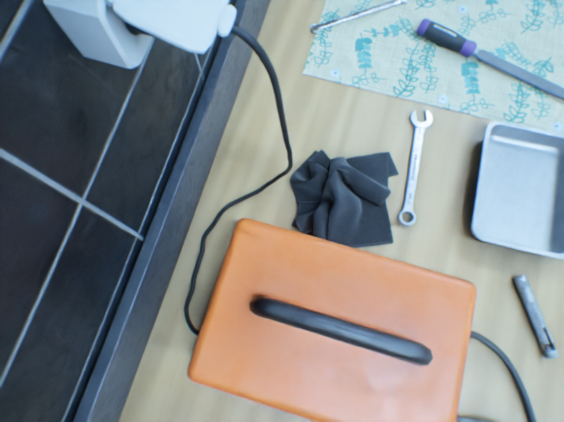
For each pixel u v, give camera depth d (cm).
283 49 76.9
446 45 74.7
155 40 44.2
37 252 34.7
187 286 65.5
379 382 45.7
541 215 67.7
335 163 65.5
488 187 69.0
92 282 45.3
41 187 32.9
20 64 27.7
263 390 45.6
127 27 31.4
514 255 66.4
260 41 77.4
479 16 78.2
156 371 62.2
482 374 61.7
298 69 75.8
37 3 27.7
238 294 48.4
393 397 45.3
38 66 29.2
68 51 31.7
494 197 68.5
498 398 60.9
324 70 75.5
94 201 41.1
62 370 44.3
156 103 48.4
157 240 55.4
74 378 47.5
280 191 69.6
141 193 51.1
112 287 50.5
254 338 47.1
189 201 64.0
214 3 29.7
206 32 29.2
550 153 70.5
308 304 48.0
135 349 58.7
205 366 46.3
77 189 37.7
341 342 46.9
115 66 38.3
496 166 70.0
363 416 44.9
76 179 37.2
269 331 47.3
